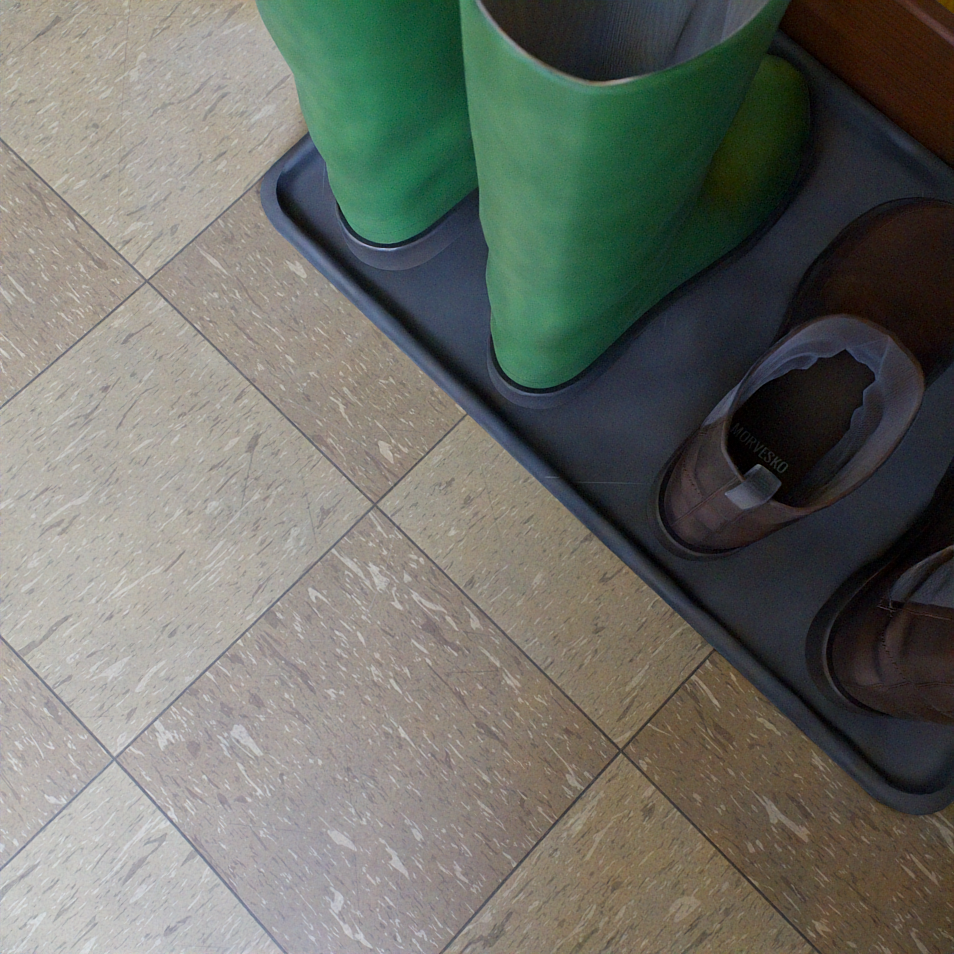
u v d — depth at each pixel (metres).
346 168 0.523
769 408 0.600
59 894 0.589
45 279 0.662
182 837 0.593
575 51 0.406
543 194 0.333
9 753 0.604
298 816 0.593
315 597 0.618
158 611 0.618
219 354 0.650
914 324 0.578
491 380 0.638
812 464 0.587
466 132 0.546
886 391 0.479
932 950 0.575
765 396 0.601
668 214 0.396
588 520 0.604
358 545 0.624
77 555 0.626
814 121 0.640
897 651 0.477
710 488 0.475
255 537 0.626
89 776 0.600
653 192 0.352
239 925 0.583
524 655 0.609
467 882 0.585
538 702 0.603
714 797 0.592
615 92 0.268
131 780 0.599
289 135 0.679
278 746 0.601
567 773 0.595
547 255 0.383
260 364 0.648
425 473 0.632
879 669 0.492
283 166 0.651
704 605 0.607
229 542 0.626
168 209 0.670
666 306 0.617
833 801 0.590
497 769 0.596
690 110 0.301
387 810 0.593
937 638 0.439
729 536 0.507
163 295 0.658
